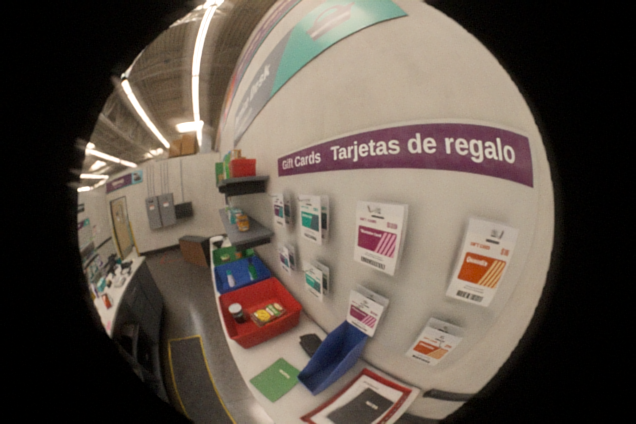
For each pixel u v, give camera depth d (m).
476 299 0.111
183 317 1.206
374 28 0.149
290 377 0.358
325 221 0.426
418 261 0.253
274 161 0.725
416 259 0.256
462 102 0.118
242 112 1.200
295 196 0.580
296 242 0.642
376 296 0.319
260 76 0.759
